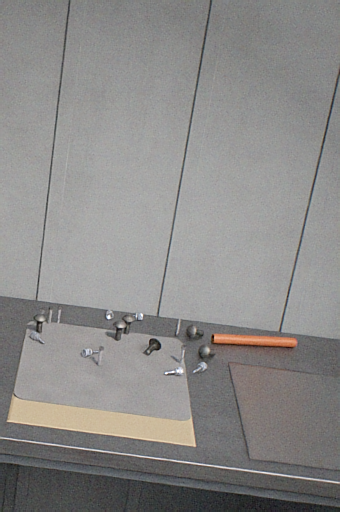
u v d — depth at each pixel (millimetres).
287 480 1788
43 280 2374
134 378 2058
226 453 1831
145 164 2241
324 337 2386
